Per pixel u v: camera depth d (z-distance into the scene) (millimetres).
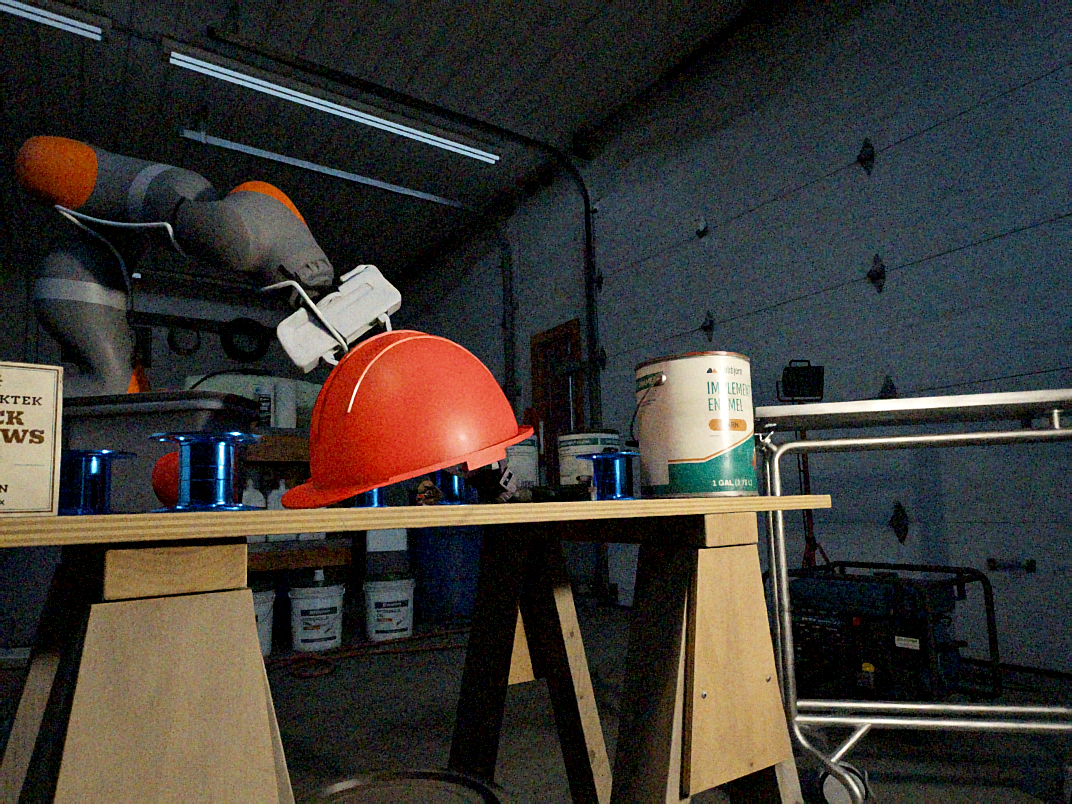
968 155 2934
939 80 3045
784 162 3708
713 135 4136
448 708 2460
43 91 4488
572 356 5314
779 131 3741
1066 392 1276
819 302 3504
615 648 3392
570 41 4172
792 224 3653
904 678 2100
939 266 3018
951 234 2981
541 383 5712
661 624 776
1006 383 2785
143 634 450
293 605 3608
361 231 6929
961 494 2912
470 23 4012
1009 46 2817
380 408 677
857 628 2234
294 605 3602
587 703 1158
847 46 3475
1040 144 2714
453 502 1016
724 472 852
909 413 1396
